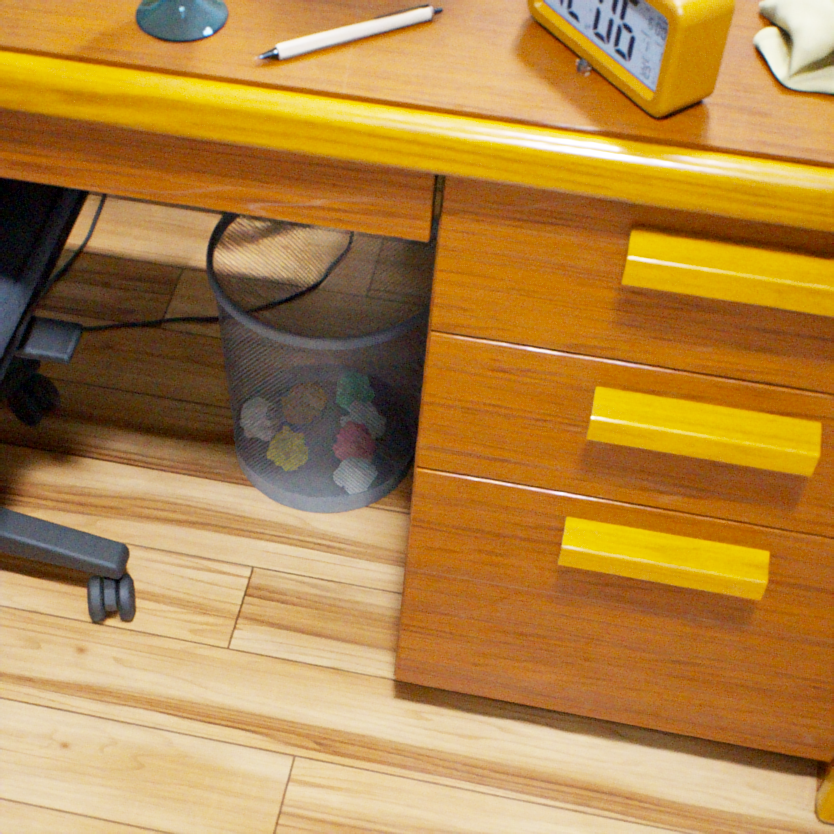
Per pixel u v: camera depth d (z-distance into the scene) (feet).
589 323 3.725
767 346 3.660
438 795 5.142
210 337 6.400
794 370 3.700
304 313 5.969
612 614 4.587
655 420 3.814
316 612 5.580
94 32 3.491
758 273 3.380
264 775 5.184
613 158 3.258
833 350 3.626
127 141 3.599
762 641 4.532
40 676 5.413
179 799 5.129
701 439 3.794
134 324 6.422
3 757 5.220
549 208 3.486
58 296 6.539
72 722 5.303
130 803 5.120
